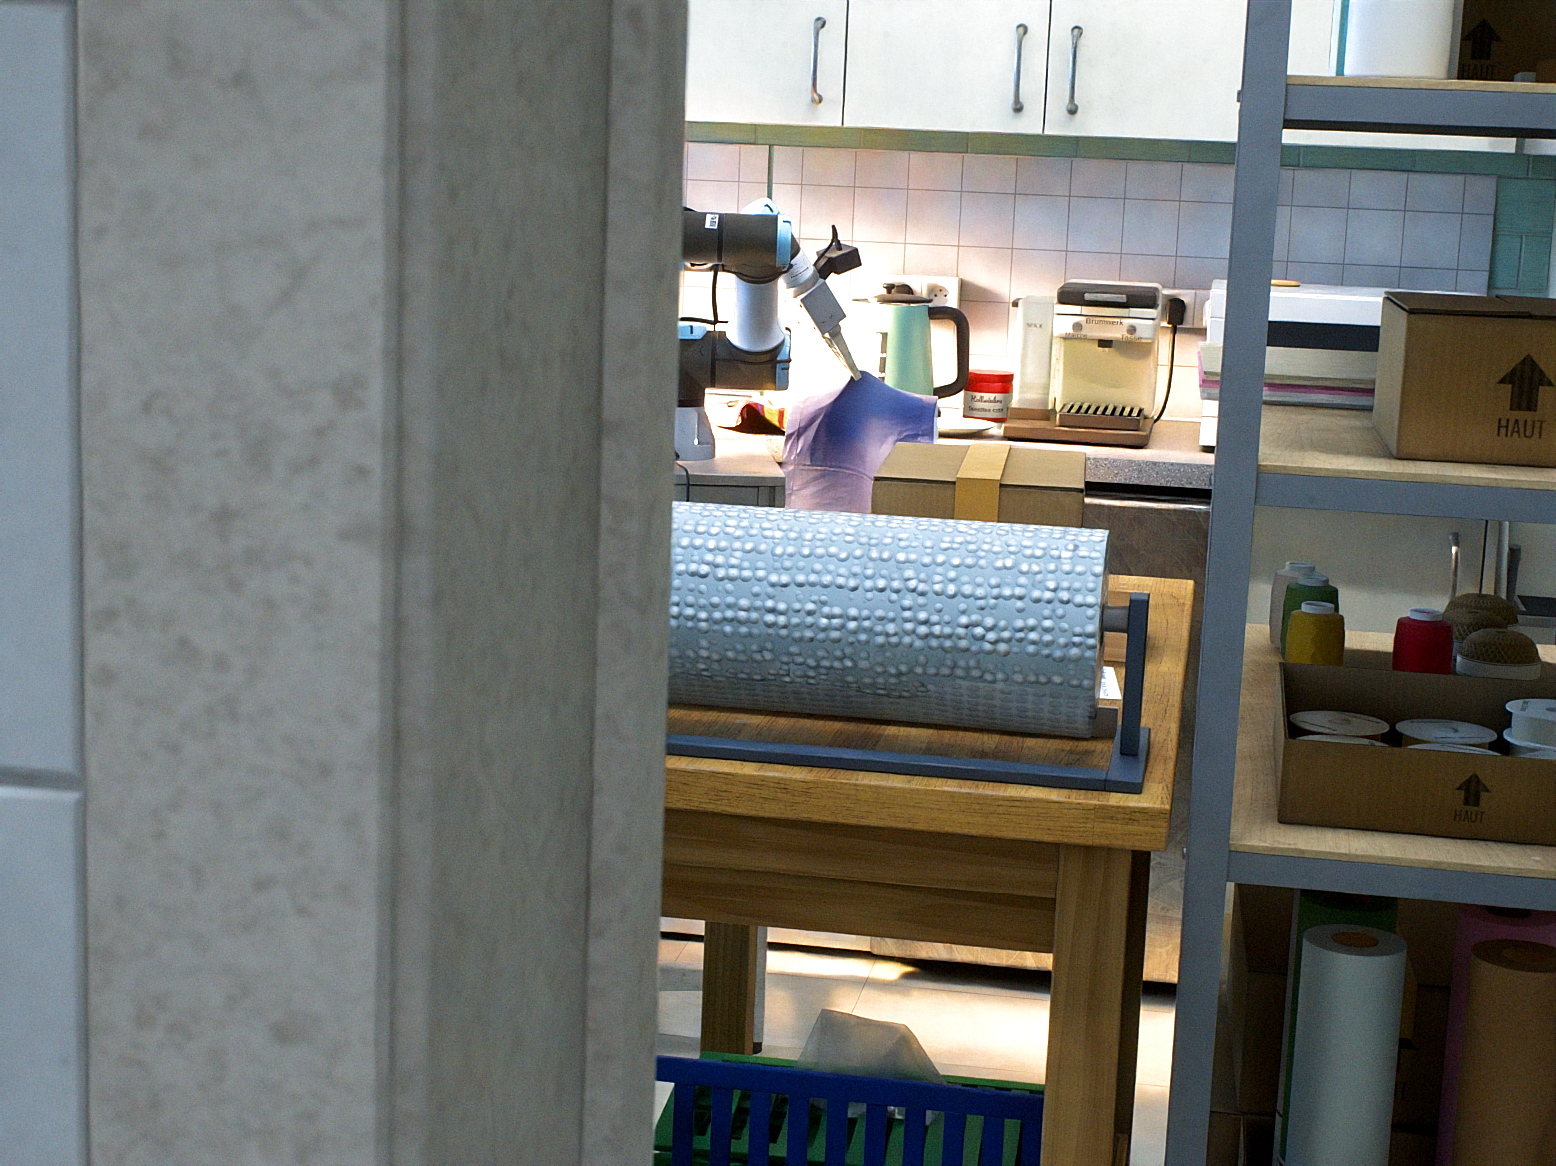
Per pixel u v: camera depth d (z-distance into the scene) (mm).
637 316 575
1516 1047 2146
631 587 587
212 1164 488
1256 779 2286
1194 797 2073
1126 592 2715
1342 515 4000
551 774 561
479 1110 522
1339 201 4471
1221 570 2036
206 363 459
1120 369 4307
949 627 2084
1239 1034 2689
